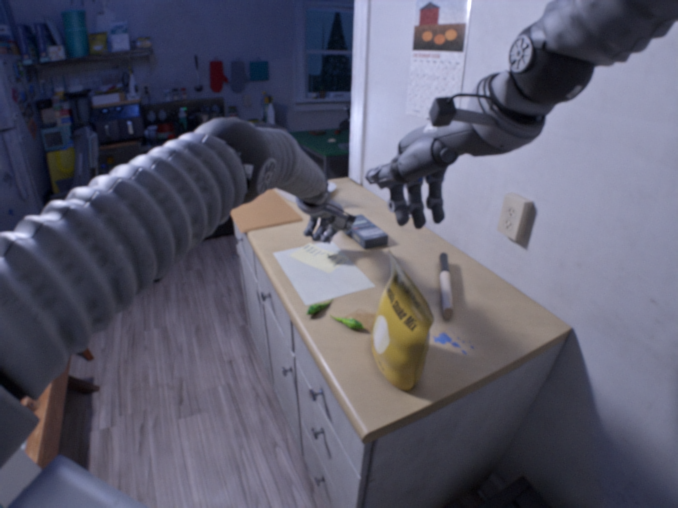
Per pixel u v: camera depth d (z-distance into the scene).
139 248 0.249
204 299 2.387
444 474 0.935
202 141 0.348
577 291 0.822
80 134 2.045
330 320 0.868
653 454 0.658
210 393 1.709
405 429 0.660
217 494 1.258
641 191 0.632
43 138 2.344
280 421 1.591
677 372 0.603
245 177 0.380
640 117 0.598
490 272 1.073
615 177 0.680
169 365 1.851
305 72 3.422
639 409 0.689
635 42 0.208
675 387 0.608
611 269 0.728
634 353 0.695
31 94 2.222
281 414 1.626
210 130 0.376
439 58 1.084
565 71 0.266
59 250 0.198
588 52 0.234
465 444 0.878
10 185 2.036
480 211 1.084
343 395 0.675
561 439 0.917
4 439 0.147
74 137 2.123
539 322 0.864
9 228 2.145
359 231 1.213
